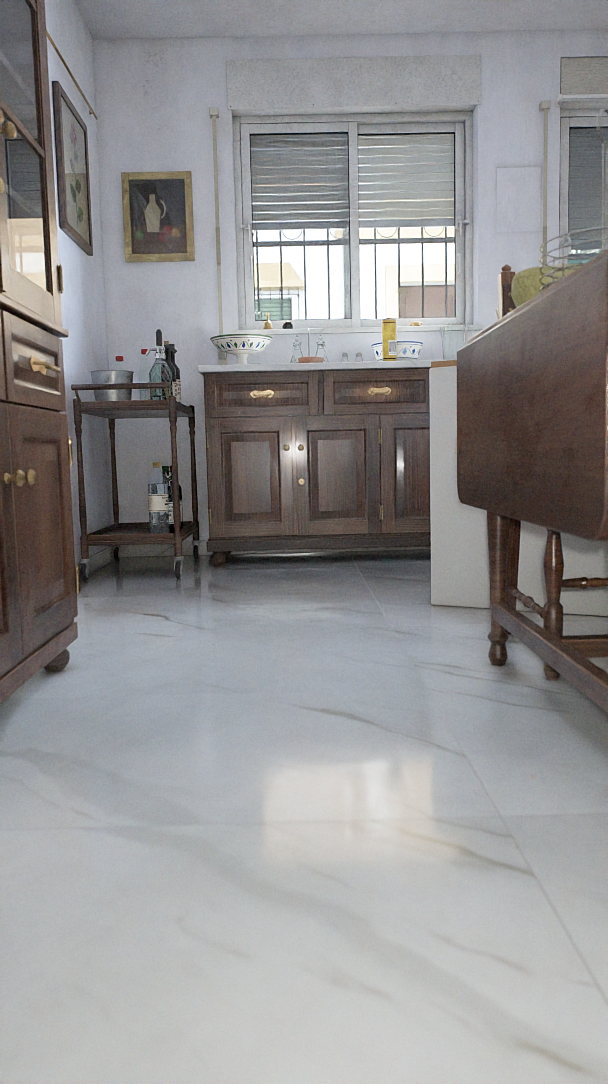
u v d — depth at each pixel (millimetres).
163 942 818
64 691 1713
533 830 1039
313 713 1528
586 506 1058
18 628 1496
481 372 1620
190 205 3834
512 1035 676
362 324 4057
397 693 1642
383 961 779
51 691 1715
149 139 3825
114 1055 665
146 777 1241
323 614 2466
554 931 820
